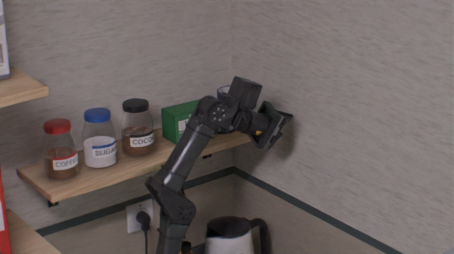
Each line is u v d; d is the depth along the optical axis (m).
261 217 2.535
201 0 2.343
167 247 2.131
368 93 2.054
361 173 2.141
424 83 1.903
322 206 2.295
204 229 2.592
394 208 2.075
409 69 1.929
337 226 2.264
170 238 2.120
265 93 2.378
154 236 2.482
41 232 2.246
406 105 1.963
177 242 2.138
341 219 2.245
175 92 2.380
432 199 1.966
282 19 2.244
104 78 2.229
